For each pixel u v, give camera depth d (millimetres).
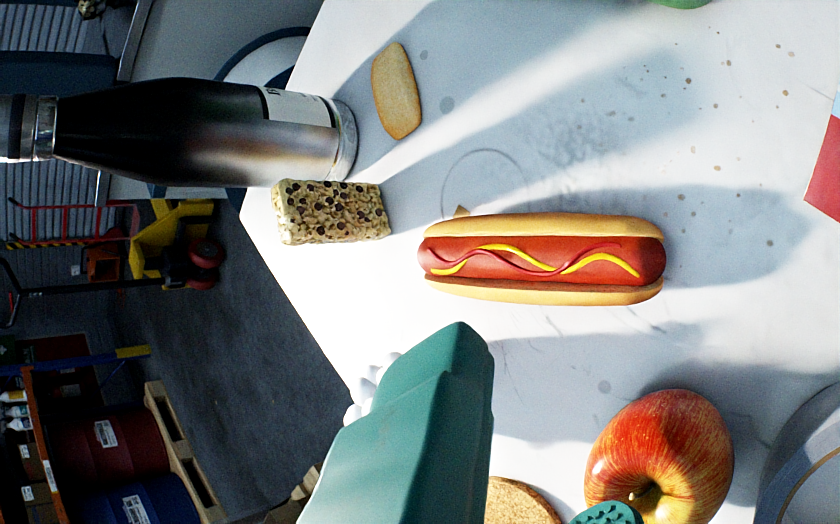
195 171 279
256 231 478
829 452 119
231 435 2304
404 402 83
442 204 312
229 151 286
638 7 211
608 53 227
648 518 163
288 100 320
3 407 2365
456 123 300
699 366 203
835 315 152
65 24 2280
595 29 230
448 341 101
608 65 228
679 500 151
